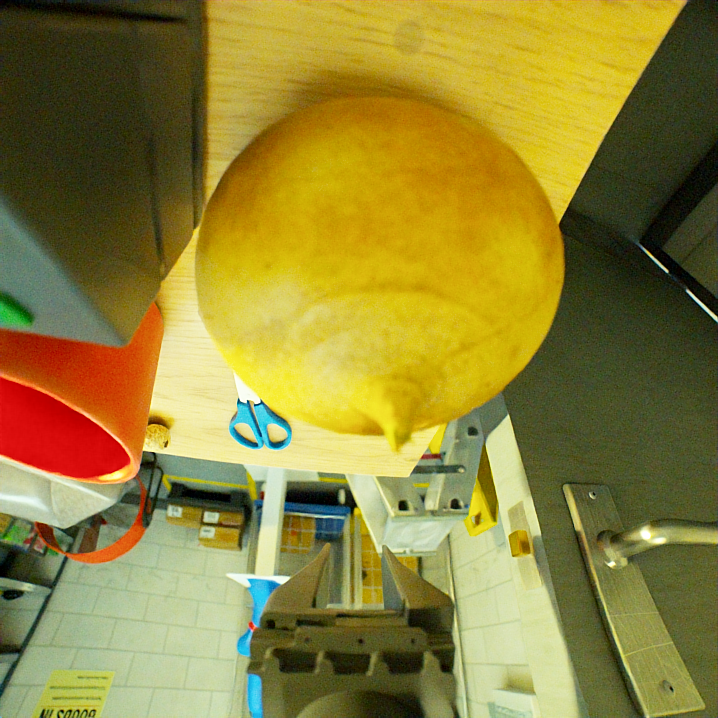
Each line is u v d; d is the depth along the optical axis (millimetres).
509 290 91
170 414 302
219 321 107
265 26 110
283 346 102
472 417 1081
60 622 2106
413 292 85
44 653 1987
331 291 87
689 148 862
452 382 104
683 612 231
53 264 64
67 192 62
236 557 2696
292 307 93
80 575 2318
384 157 78
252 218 86
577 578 229
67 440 195
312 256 84
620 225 1056
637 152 877
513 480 295
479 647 1763
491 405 351
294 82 125
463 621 2002
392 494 915
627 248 974
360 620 129
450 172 80
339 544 2702
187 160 123
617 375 433
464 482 939
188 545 2672
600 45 113
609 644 201
